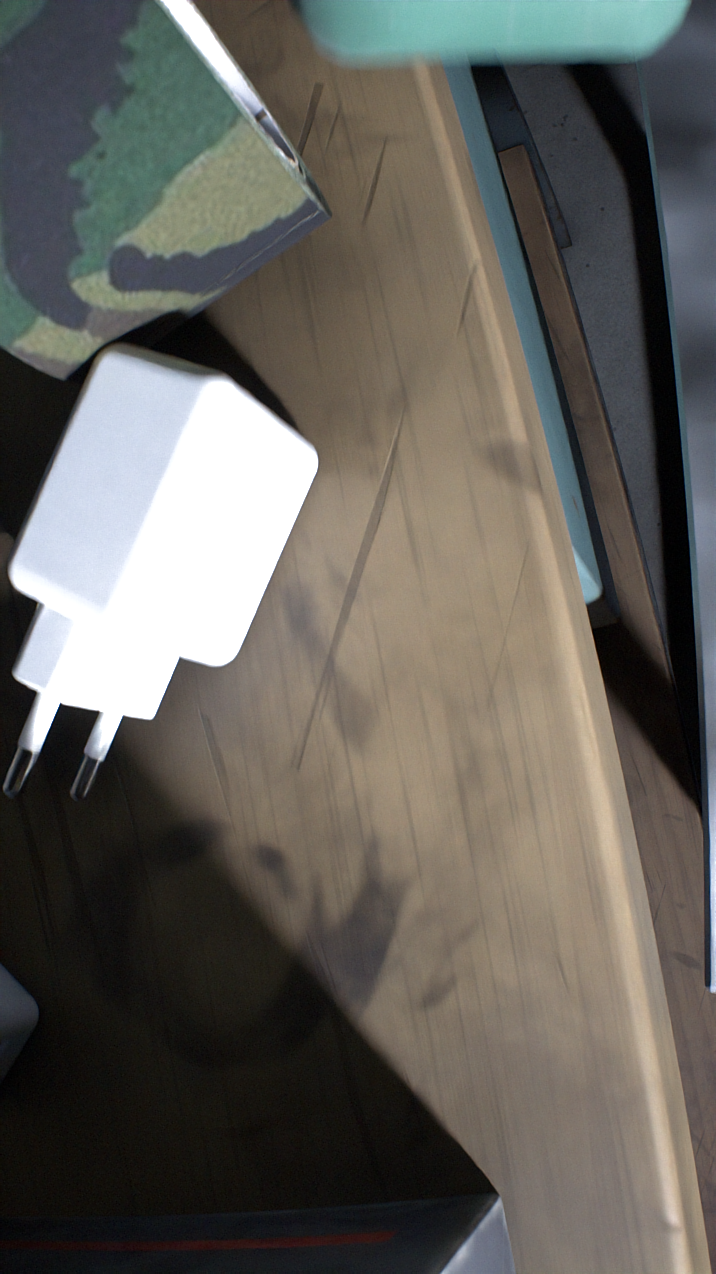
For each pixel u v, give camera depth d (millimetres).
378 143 201
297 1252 150
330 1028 179
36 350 161
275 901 186
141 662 181
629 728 806
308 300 201
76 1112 195
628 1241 155
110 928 198
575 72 1122
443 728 179
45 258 147
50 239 144
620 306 1066
